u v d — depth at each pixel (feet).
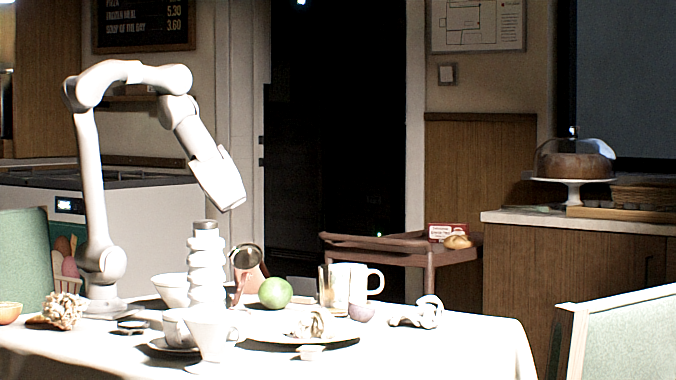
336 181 28.098
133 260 16.323
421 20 14.874
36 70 18.605
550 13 13.813
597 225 11.252
